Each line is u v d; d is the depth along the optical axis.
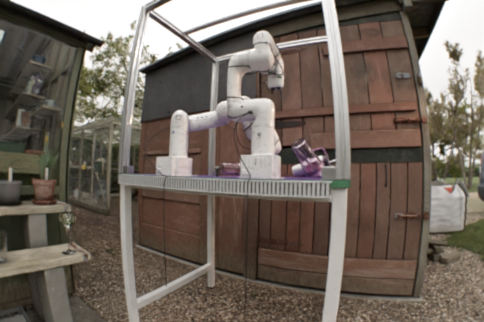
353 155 1.523
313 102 1.690
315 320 1.155
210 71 2.157
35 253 0.784
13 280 0.866
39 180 0.953
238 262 1.864
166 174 0.875
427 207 1.248
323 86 1.663
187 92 2.269
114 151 7.434
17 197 0.849
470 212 3.681
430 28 1.625
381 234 1.380
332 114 1.608
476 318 0.774
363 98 1.517
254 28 1.965
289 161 1.740
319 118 1.660
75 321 0.920
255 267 1.774
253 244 1.802
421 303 1.117
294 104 1.760
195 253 2.074
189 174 0.930
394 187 1.374
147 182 0.862
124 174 0.930
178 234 2.188
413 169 1.321
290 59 1.803
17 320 0.695
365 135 1.474
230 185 0.694
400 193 1.351
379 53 1.471
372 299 1.301
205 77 2.179
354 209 1.488
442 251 1.750
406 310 1.096
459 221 2.476
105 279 1.517
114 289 1.386
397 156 1.378
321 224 1.586
